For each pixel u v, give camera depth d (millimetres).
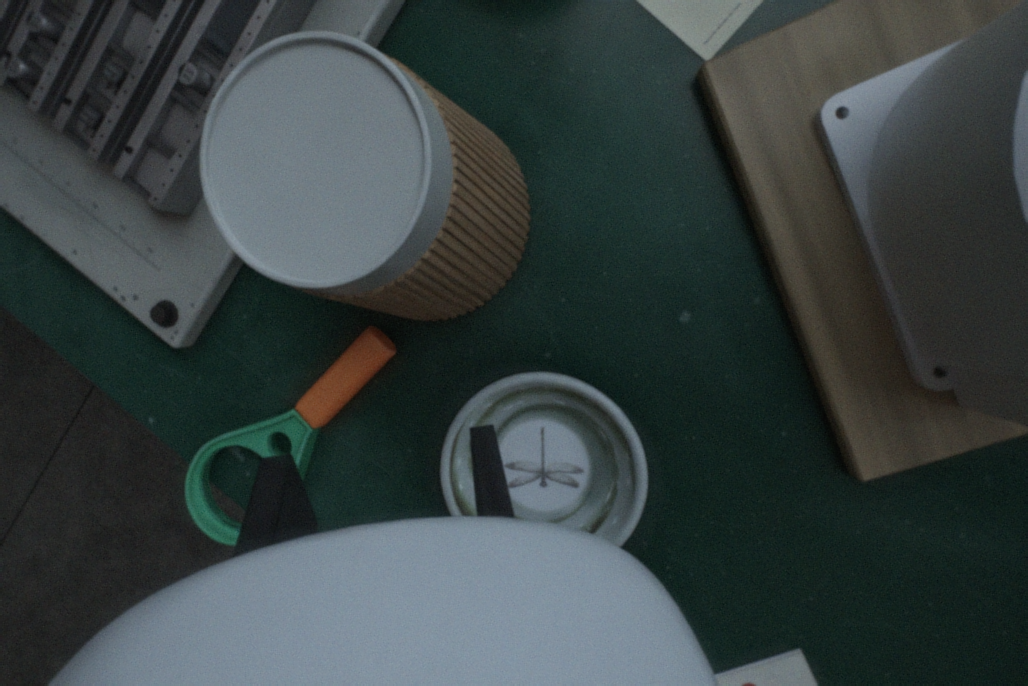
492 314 250
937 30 199
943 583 227
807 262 214
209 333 276
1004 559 222
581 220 239
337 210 144
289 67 142
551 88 236
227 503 1159
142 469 1189
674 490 243
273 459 77
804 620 238
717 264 231
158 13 228
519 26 236
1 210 291
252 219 148
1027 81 133
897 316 206
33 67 240
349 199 143
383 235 142
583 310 242
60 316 291
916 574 228
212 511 276
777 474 234
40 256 289
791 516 235
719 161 227
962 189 154
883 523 229
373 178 141
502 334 250
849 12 204
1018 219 138
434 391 258
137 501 1198
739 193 227
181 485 1175
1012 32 146
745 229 228
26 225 273
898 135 187
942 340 188
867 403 215
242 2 221
